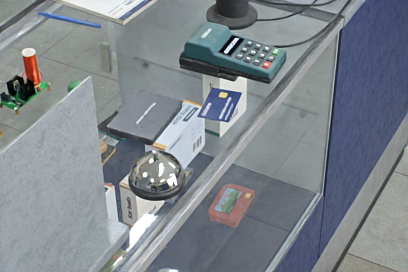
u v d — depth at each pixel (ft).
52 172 3.279
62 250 3.531
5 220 3.094
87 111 3.373
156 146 5.081
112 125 4.358
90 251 3.643
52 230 3.411
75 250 3.630
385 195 8.438
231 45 4.756
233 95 4.630
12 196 3.087
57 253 3.502
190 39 4.738
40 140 3.139
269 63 4.642
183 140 5.256
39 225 3.312
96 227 3.737
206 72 4.756
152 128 4.334
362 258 7.777
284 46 4.991
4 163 2.982
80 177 3.481
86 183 3.540
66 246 3.551
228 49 4.725
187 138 5.303
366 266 7.699
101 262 3.628
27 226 3.237
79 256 3.621
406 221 8.146
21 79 4.593
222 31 4.801
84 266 3.575
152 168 3.937
